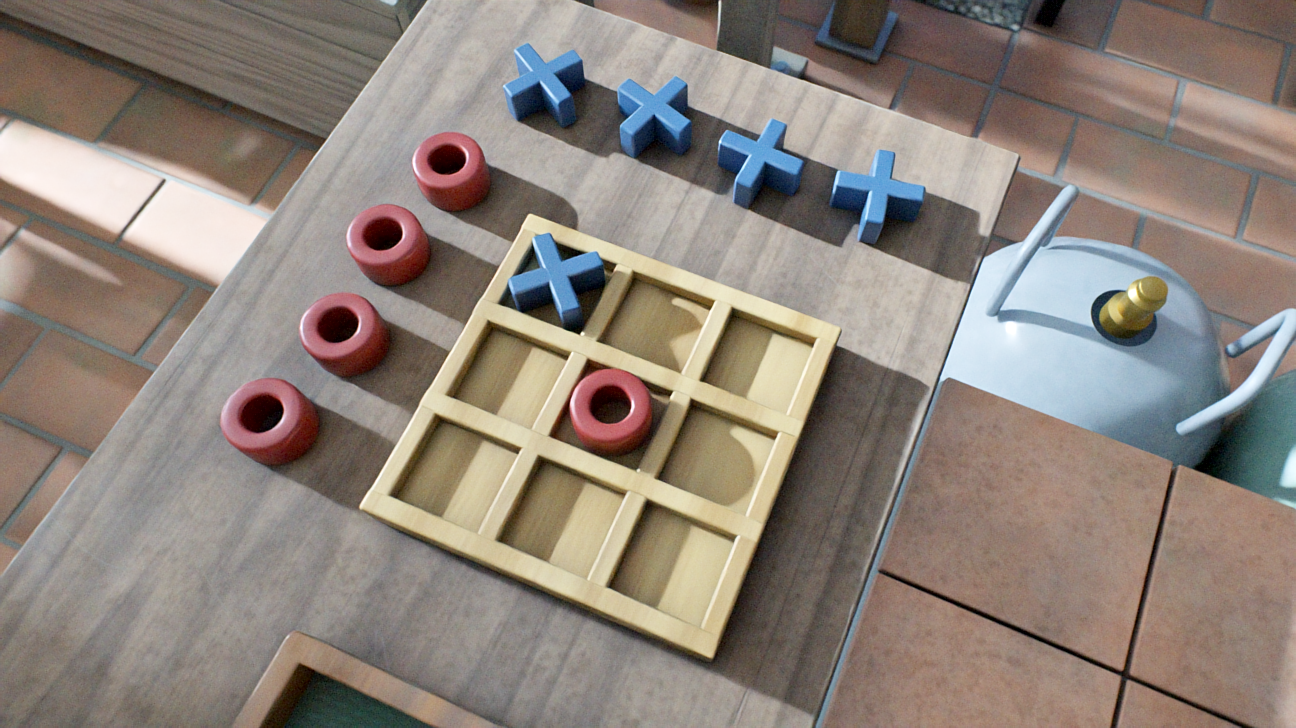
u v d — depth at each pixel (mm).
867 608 597
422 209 591
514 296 528
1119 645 590
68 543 505
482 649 485
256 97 1437
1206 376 882
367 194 595
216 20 1282
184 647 484
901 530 618
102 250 1428
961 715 572
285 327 557
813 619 492
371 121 618
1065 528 619
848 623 492
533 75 602
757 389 531
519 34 648
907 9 1634
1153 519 622
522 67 614
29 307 1387
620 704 474
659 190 599
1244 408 968
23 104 1533
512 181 600
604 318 536
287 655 450
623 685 478
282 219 587
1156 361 871
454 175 571
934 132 619
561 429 520
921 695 577
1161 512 634
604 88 631
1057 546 615
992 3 1640
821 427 535
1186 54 1597
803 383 521
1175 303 897
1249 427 940
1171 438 886
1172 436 885
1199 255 1442
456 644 485
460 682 478
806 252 581
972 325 944
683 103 612
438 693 476
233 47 1329
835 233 587
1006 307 918
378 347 538
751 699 476
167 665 481
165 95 1543
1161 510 625
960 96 1561
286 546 505
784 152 611
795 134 617
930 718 572
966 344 943
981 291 959
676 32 1610
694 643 463
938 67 1587
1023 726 570
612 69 637
